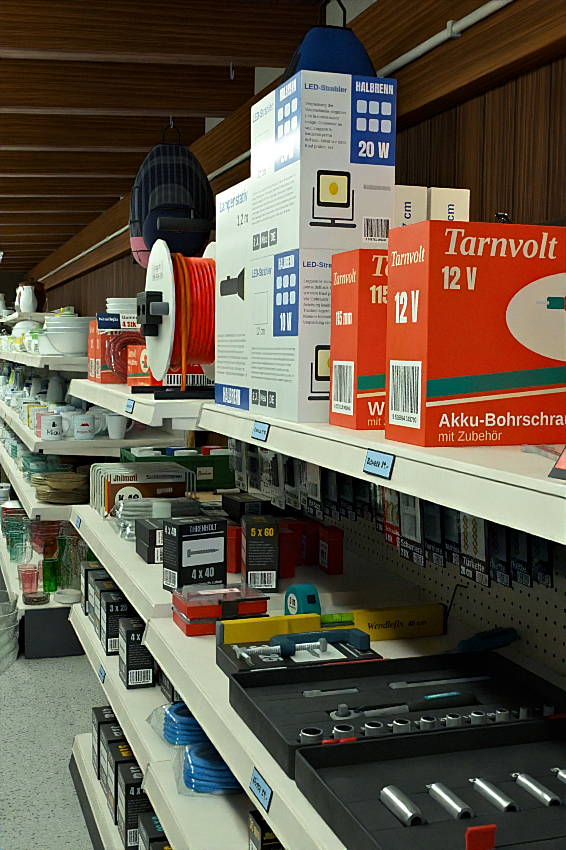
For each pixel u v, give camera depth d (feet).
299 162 4.551
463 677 4.896
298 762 3.752
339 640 5.304
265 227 5.031
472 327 3.570
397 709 4.437
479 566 4.998
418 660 4.949
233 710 4.603
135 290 19.077
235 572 6.982
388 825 3.385
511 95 6.566
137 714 6.991
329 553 6.955
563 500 2.593
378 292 4.228
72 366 13.407
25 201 20.567
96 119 13.953
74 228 25.511
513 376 3.636
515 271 3.609
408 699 4.565
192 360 6.635
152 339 6.839
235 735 4.352
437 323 3.526
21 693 12.164
